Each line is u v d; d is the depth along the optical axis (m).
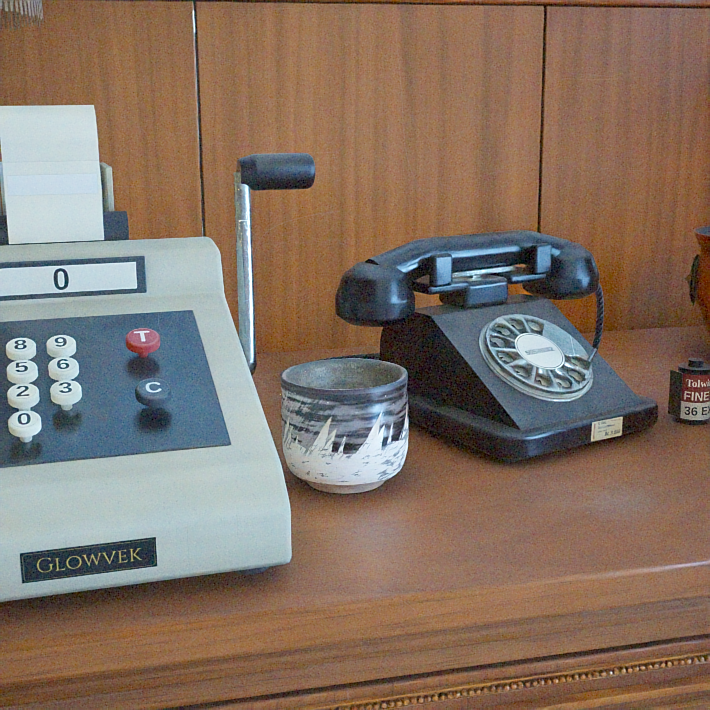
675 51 1.113
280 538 0.525
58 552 0.493
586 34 1.086
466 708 0.568
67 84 0.978
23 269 0.625
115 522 0.500
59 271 0.632
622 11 1.089
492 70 1.070
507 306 0.806
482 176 1.092
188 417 0.556
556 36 1.078
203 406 0.565
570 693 0.582
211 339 0.619
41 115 0.661
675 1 1.096
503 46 1.068
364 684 0.553
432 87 1.059
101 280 0.640
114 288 0.643
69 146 0.662
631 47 1.100
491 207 1.102
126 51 0.984
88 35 0.973
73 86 0.979
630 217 1.142
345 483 0.637
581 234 1.133
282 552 0.527
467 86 1.068
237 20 1.001
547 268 0.819
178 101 1.004
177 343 0.610
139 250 0.655
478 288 0.794
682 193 1.150
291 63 1.022
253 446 0.544
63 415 0.547
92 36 0.974
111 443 0.533
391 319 0.741
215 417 0.558
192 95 1.006
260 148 1.032
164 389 0.553
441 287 0.771
